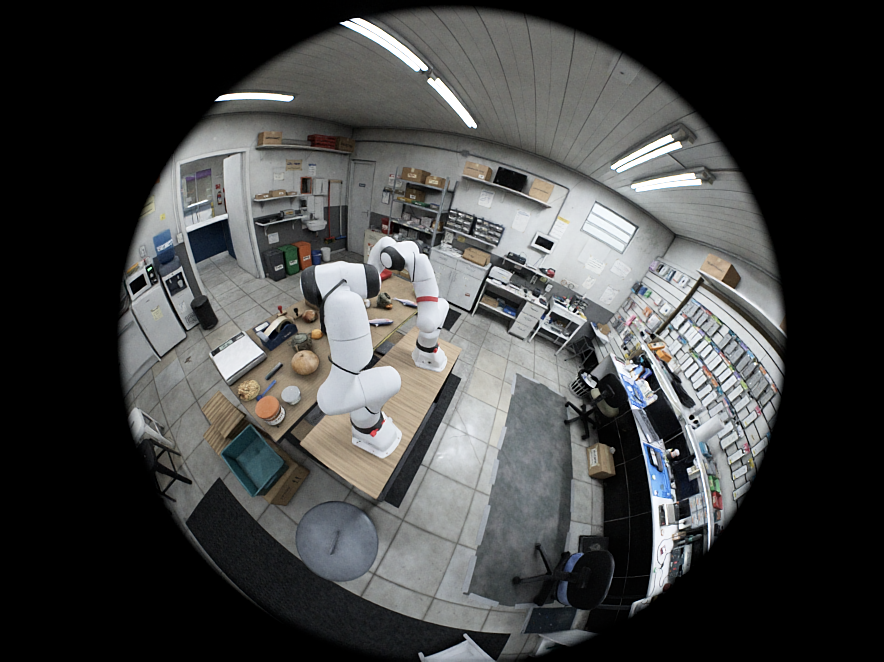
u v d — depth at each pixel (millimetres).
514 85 701
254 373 733
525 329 3066
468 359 2519
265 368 776
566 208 2251
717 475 453
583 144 1152
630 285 2415
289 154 1803
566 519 1260
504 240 2845
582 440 1978
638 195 1490
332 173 2705
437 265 3058
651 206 1511
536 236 2568
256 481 751
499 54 422
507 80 665
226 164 1321
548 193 2077
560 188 2131
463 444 1656
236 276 2382
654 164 765
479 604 674
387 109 1528
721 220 599
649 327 1822
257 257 2277
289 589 419
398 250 739
